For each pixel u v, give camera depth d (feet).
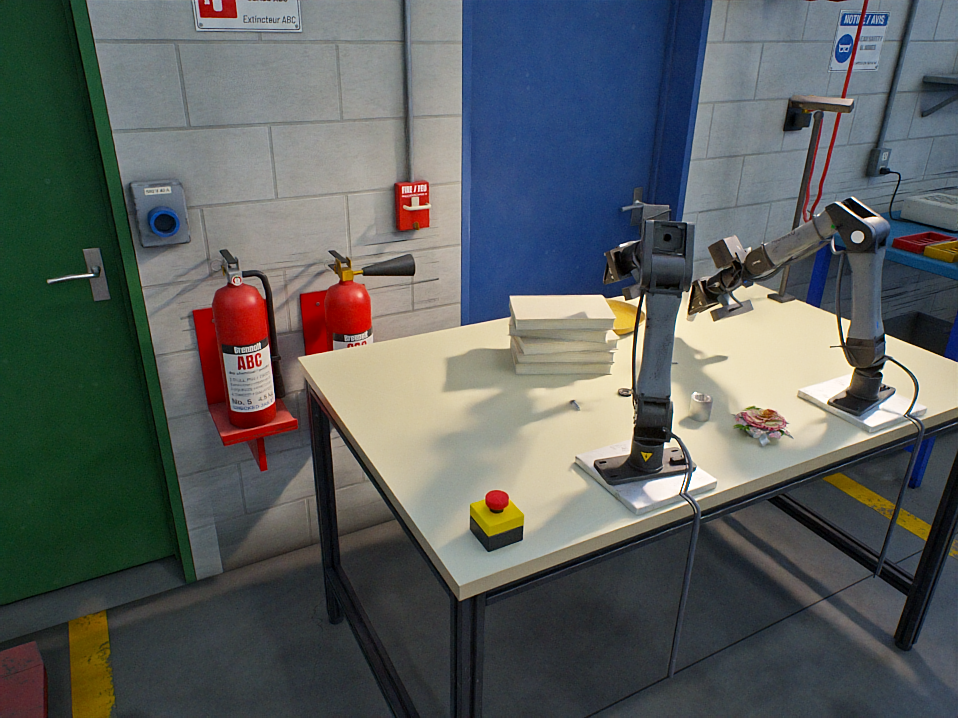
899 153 10.702
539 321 5.702
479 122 7.852
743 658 6.921
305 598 7.522
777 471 4.695
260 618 7.266
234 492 7.539
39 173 6.106
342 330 6.733
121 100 5.741
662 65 8.720
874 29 9.466
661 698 6.497
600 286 9.580
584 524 4.160
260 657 6.830
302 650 6.912
